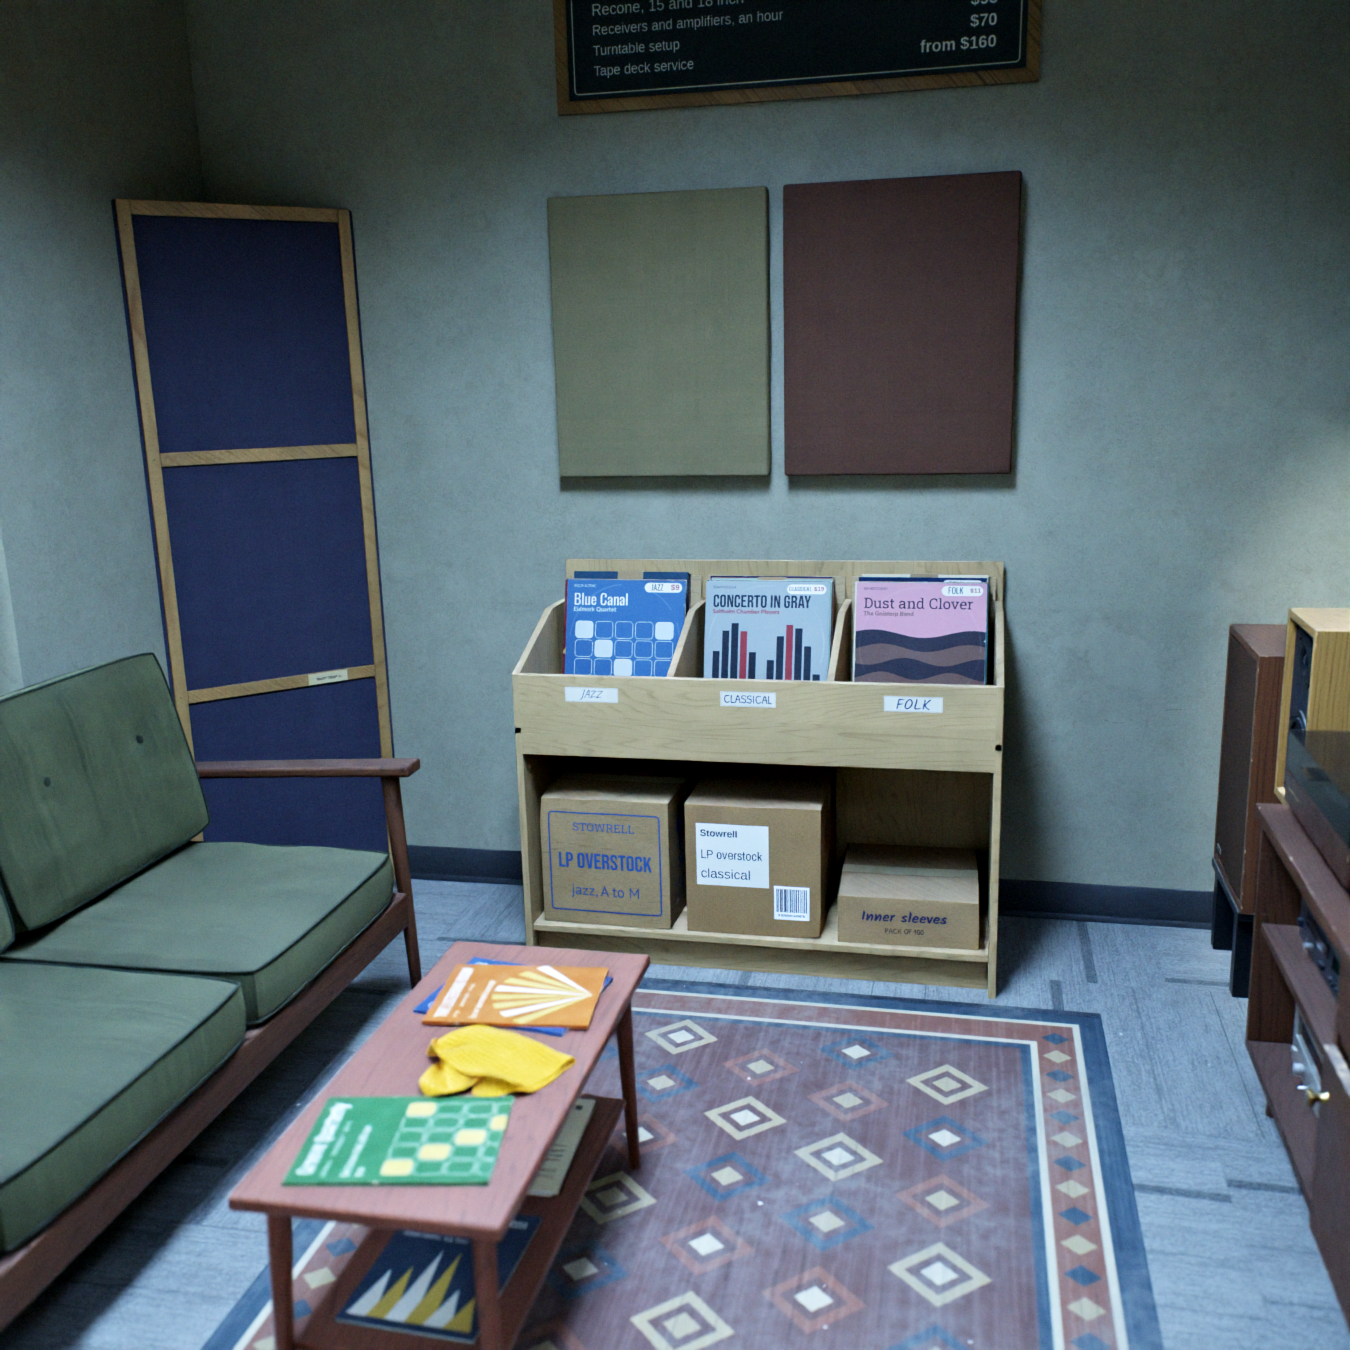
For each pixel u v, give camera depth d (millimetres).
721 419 3406
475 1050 2061
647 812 3244
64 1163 1945
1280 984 2606
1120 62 3081
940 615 3277
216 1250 2318
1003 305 3200
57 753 2675
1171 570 3306
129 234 3269
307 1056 2954
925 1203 2380
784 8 3200
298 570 3642
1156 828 3458
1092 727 3435
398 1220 1712
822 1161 2510
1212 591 3297
